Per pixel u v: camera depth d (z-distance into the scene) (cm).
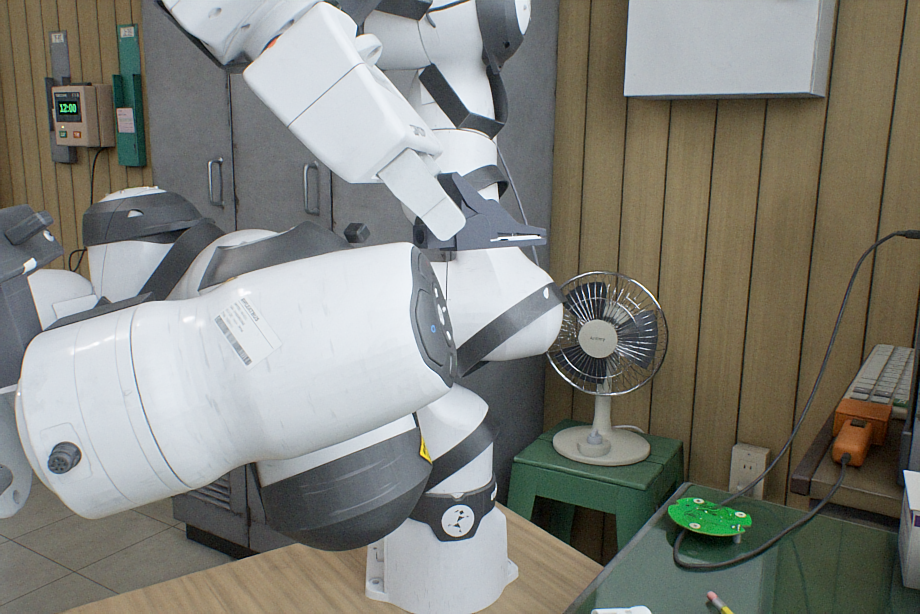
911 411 87.0
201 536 223.8
